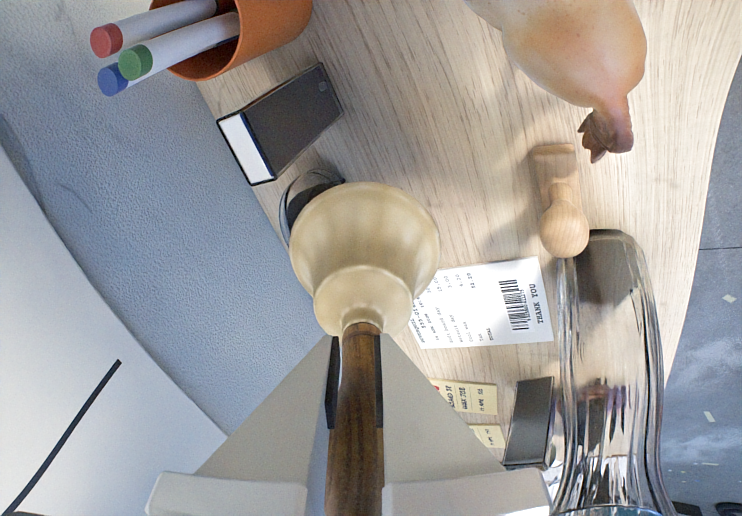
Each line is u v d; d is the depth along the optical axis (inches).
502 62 8.62
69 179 8.67
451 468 2.86
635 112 7.79
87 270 9.20
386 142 11.47
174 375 11.44
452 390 18.13
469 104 9.76
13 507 6.20
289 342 16.21
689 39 6.30
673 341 11.57
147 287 10.85
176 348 11.59
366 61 9.97
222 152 13.51
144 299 10.74
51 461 7.05
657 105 7.38
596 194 9.83
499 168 10.65
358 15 9.10
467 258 13.15
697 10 6.01
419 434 3.30
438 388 18.41
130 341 9.50
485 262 12.97
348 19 9.26
